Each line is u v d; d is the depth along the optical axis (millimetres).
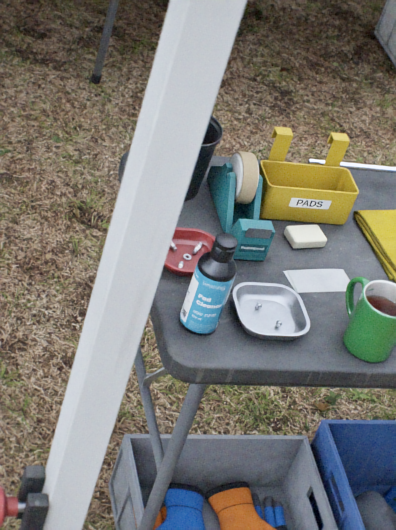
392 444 2418
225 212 1822
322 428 2318
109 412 833
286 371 1637
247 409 2605
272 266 1799
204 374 1602
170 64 646
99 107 3356
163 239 732
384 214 1966
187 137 682
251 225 1759
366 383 1694
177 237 1776
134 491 2129
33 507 883
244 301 1715
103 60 3389
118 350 792
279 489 2426
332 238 1898
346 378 1676
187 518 2260
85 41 3614
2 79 3331
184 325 1633
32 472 905
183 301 1682
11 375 2490
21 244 2813
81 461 864
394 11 4048
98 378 806
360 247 1900
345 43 4080
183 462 2305
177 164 694
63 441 854
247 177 1800
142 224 720
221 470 2350
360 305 1656
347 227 1933
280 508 2369
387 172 2045
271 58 3855
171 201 712
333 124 3637
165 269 1724
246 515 2301
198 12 626
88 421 835
